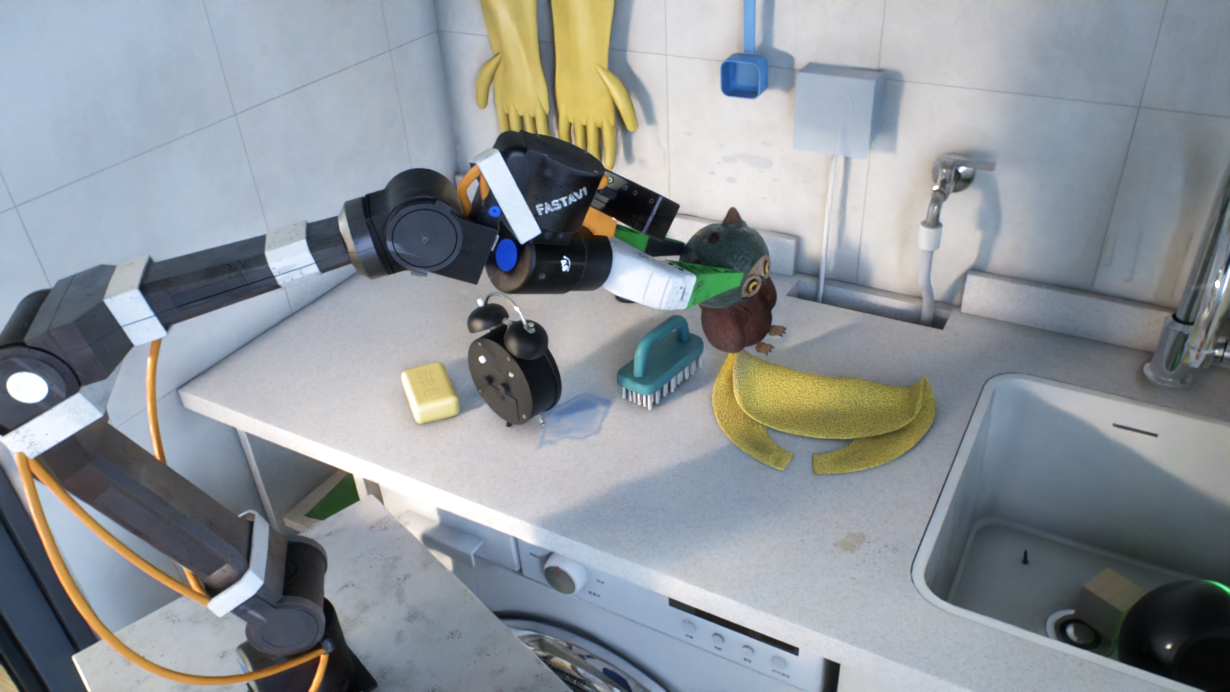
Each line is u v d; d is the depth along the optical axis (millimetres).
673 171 1407
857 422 1074
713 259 820
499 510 995
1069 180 1131
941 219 1237
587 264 689
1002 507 1242
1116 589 1082
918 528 941
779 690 1014
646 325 1287
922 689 809
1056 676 789
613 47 1350
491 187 612
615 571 944
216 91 1166
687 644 1055
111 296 600
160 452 775
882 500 977
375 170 1446
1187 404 1082
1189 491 1104
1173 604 941
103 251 1085
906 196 1245
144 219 1122
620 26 1327
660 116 1370
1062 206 1151
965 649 816
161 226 1144
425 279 1431
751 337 892
